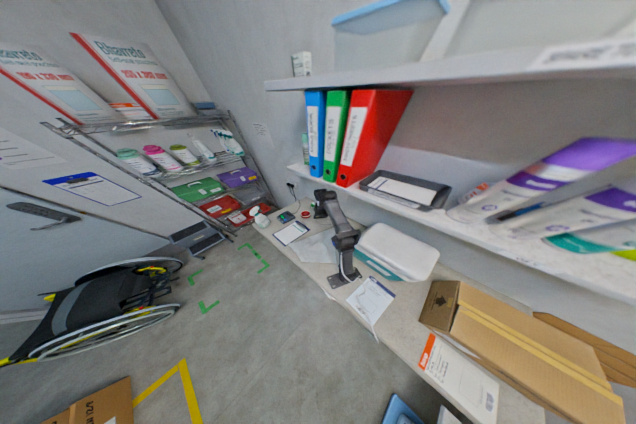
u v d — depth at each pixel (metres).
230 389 0.866
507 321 0.419
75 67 0.655
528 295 0.526
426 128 0.368
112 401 0.789
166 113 0.808
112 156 0.901
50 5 0.551
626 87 0.197
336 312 1.165
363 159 0.397
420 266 0.482
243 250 1.657
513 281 0.525
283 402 0.826
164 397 0.847
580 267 0.245
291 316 1.149
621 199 0.178
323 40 0.373
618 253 0.259
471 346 0.381
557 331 0.402
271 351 0.993
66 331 0.712
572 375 0.332
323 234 0.849
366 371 0.913
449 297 0.495
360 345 1.009
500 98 0.266
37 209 0.776
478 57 0.150
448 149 0.370
